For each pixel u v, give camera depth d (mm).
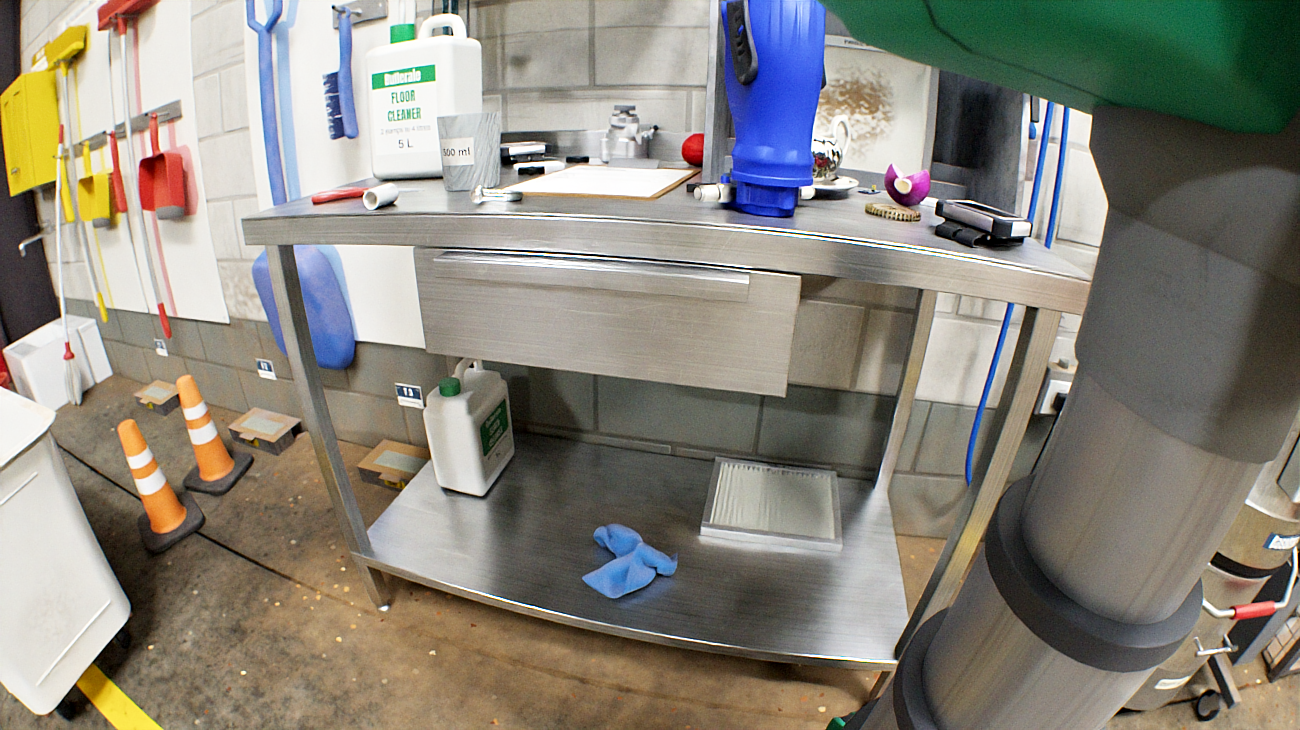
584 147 1130
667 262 599
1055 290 491
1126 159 123
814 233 540
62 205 1596
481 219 620
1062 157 848
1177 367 120
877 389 1223
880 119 841
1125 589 145
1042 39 81
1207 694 660
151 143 1300
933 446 1245
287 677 933
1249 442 103
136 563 1116
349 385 1624
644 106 1079
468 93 880
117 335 1968
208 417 1441
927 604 753
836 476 1275
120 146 1459
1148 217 124
